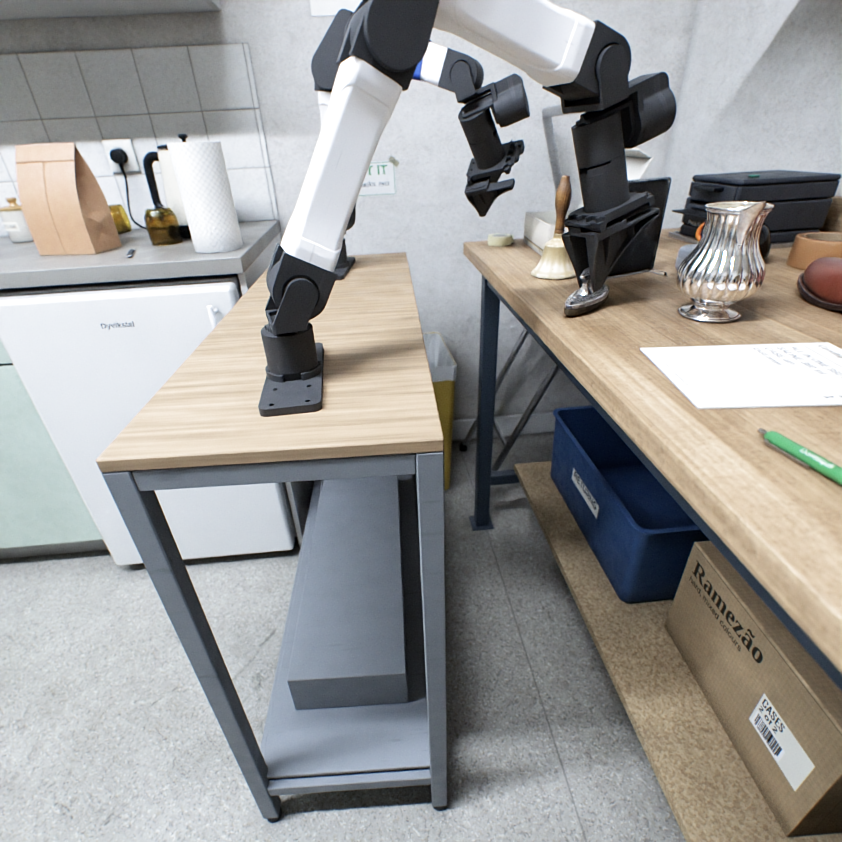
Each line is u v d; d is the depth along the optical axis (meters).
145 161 1.327
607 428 1.397
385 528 1.254
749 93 1.225
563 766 0.989
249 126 1.444
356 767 0.870
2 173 1.459
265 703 1.133
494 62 1.415
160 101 1.397
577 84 0.545
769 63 1.158
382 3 0.440
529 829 0.902
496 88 0.864
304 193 0.523
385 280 1.048
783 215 0.960
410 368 0.641
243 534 1.449
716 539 0.418
